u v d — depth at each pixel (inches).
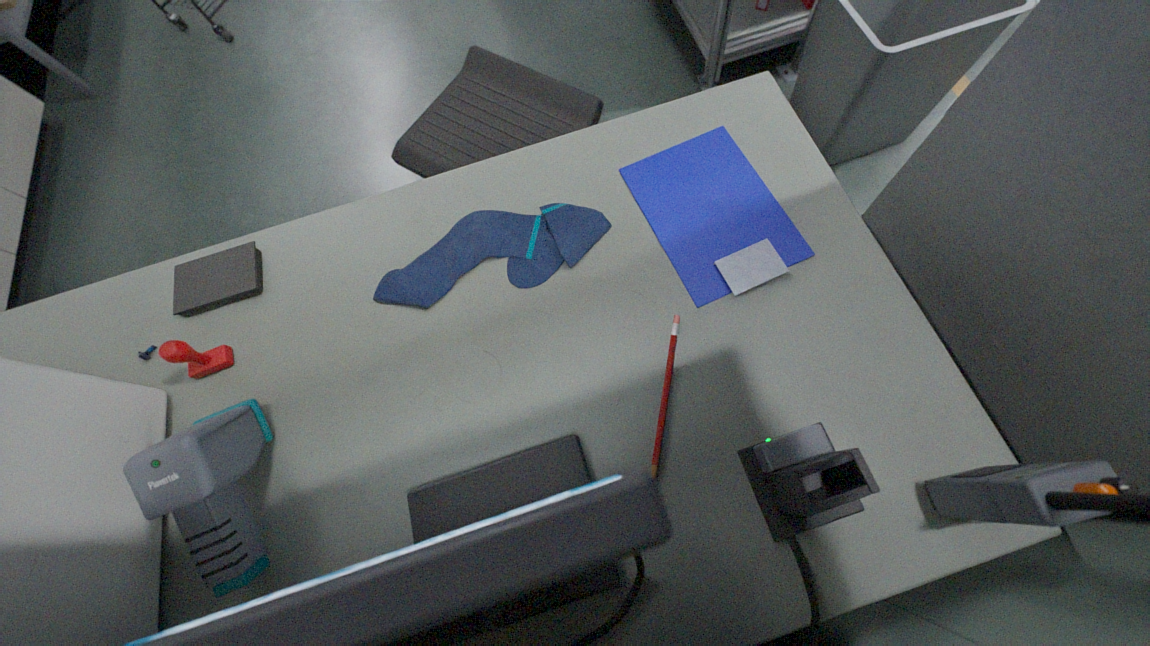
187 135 66.98
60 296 22.85
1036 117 16.19
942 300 23.03
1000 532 16.05
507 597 7.30
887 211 24.77
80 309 22.47
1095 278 16.01
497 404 19.11
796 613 15.69
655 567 16.53
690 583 16.26
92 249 60.92
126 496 17.21
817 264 20.19
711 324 19.60
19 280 58.73
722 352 19.13
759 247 20.25
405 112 65.12
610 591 16.37
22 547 13.94
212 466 15.95
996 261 19.47
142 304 22.29
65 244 61.59
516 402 19.08
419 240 22.31
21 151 61.30
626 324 19.91
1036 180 16.87
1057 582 15.42
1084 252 16.09
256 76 70.25
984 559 15.82
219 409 20.03
